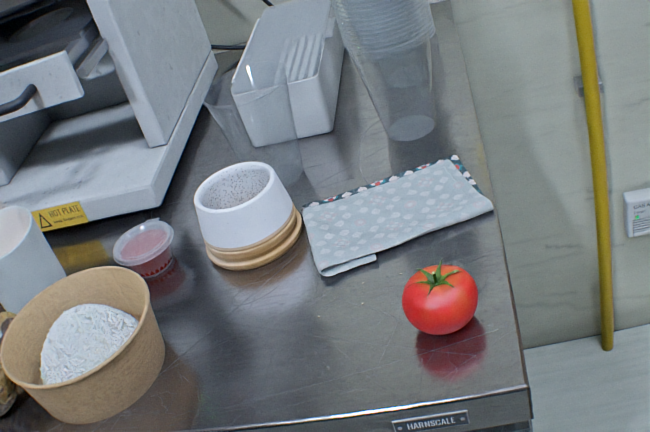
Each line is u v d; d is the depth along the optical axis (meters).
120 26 0.797
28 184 0.904
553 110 1.241
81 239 0.845
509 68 1.202
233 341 0.636
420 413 0.531
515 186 1.334
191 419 0.573
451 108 0.855
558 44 1.170
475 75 1.214
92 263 0.797
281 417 0.552
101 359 0.599
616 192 1.328
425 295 0.551
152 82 0.862
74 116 1.044
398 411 0.530
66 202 0.834
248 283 0.695
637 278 1.444
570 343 1.546
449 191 0.722
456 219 0.675
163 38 0.917
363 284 0.650
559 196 1.341
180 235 0.794
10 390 0.616
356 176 0.792
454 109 0.851
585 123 1.251
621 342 1.502
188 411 0.581
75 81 0.735
